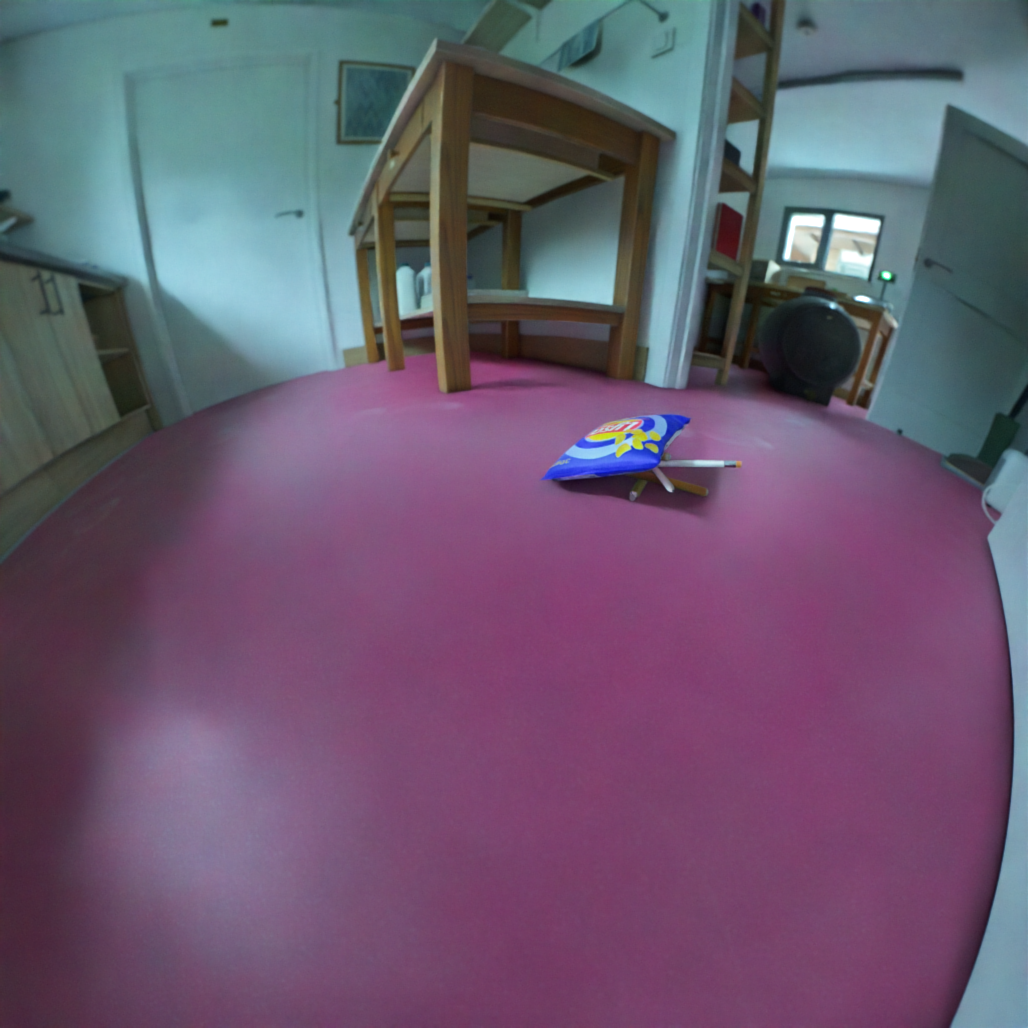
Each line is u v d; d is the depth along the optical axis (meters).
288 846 0.104
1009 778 0.129
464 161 0.381
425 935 0.092
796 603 0.249
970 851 0.103
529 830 0.129
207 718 0.136
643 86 0.391
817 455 0.612
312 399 0.841
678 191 0.580
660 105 0.418
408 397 0.729
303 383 1.261
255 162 0.533
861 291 2.007
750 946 0.094
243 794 0.114
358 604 0.215
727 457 0.497
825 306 1.208
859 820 0.129
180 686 0.145
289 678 0.167
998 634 0.243
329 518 0.296
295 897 0.090
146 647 0.158
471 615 0.217
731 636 0.219
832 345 1.331
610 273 0.918
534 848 0.124
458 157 0.369
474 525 0.295
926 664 0.208
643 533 0.303
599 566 0.263
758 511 0.363
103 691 0.122
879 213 1.412
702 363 1.143
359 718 0.157
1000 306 0.742
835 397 2.669
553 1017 0.075
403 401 0.694
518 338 1.424
